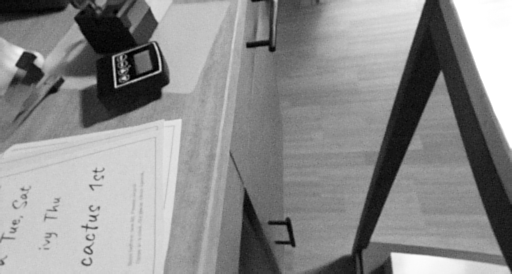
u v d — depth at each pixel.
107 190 0.252
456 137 1.154
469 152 0.214
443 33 0.263
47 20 0.450
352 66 1.465
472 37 0.222
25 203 0.261
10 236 0.245
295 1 1.864
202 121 0.278
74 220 0.242
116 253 0.218
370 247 0.855
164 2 0.377
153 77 0.285
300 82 1.476
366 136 1.232
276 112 0.970
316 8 1.782
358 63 1.469
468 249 0.943
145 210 0.234
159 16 0.369
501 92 0.192
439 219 1.004
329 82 1.437
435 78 0.348
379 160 0.520
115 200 0.245
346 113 1.316
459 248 0.948
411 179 1.096
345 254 0.998
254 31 0.587
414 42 0.336
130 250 0.218
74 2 0.289
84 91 0.338
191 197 0.235
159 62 0.295
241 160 0.412
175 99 0.302
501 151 0.177
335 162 1.193
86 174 0.266
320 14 1.743
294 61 1.568
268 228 0.640
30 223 0.248
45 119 0.324
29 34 0.436
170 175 0.250
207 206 0.228
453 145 1.138
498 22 0.224
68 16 0.445
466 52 0.218
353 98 1.355
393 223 1.024
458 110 0.231
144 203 0.237
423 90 0.365
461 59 0.225
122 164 0.264
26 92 0.318
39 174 0.277
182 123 0.282
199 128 0.274
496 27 0.222
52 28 0.434
